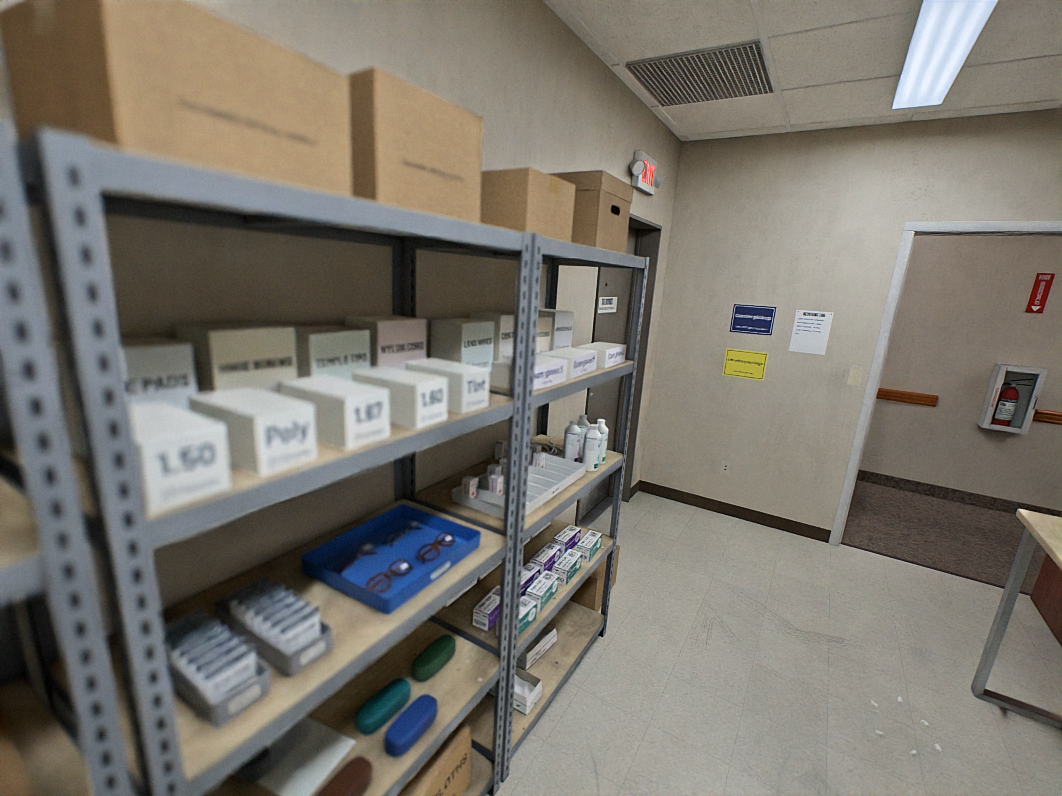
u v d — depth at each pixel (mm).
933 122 2785
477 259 1778
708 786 1719
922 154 2834
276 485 749
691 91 2547
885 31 1890
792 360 3375
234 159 682
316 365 1091
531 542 2235
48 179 477
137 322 939
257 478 739
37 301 486
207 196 599
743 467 3675
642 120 2828
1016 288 3887
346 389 917
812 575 3054
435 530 1451
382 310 1445
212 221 1008
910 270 4209
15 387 483
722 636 2468
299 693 874
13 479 768
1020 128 2612
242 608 984
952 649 2473
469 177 1108
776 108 2742
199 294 1022
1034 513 1999
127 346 803
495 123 1728
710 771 1773
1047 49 1951
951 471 4312
